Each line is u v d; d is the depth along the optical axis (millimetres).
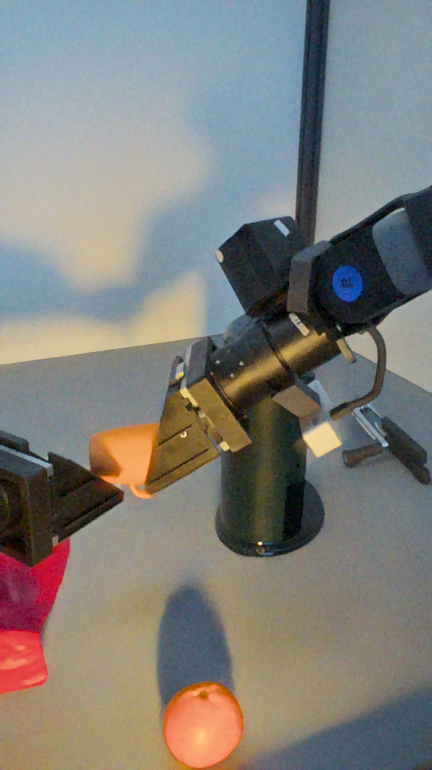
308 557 783
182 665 637
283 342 599
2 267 1223
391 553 791
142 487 909
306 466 964
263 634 674
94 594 722
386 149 1200
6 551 530
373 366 1300
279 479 754
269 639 668
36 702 598
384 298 533
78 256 1271
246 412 645
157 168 1276
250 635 673
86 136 1206
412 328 1211
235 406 622
